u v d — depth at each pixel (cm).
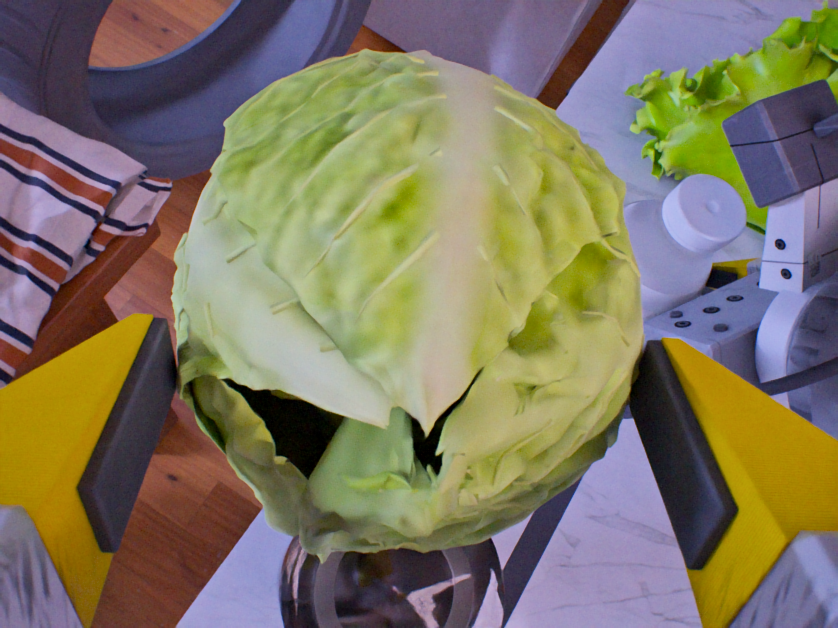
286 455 12.1
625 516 50.7
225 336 8.4
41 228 48.2
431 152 8.0
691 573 8.4
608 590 48.5
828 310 27.1
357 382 7.3
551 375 7.7
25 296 47.3
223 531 116.7
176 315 10.2
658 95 57.2
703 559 8.0
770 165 28.1
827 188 28.5
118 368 8.2
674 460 8.6
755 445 7.7
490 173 8.0
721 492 7.5
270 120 9.9
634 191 61.9
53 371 8.0
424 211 7.6
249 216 8.2
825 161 28.1
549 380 7.7
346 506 7.2
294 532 9.3
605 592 48.5
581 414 8.3
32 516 6.2
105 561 8.0
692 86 55.9
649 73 67.5
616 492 51.3
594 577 48.7
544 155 8.4
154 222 55.2
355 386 7.3
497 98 9.3
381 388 7.2
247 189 8.5
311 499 7.9
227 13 137.5
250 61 145.5
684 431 8.3
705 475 7.8
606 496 51.0
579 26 145.2
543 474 8.3
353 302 7.4
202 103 143.6
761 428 8.0
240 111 10.8
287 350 7.7
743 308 32.7
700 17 71.8
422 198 7.7
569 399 7.8
